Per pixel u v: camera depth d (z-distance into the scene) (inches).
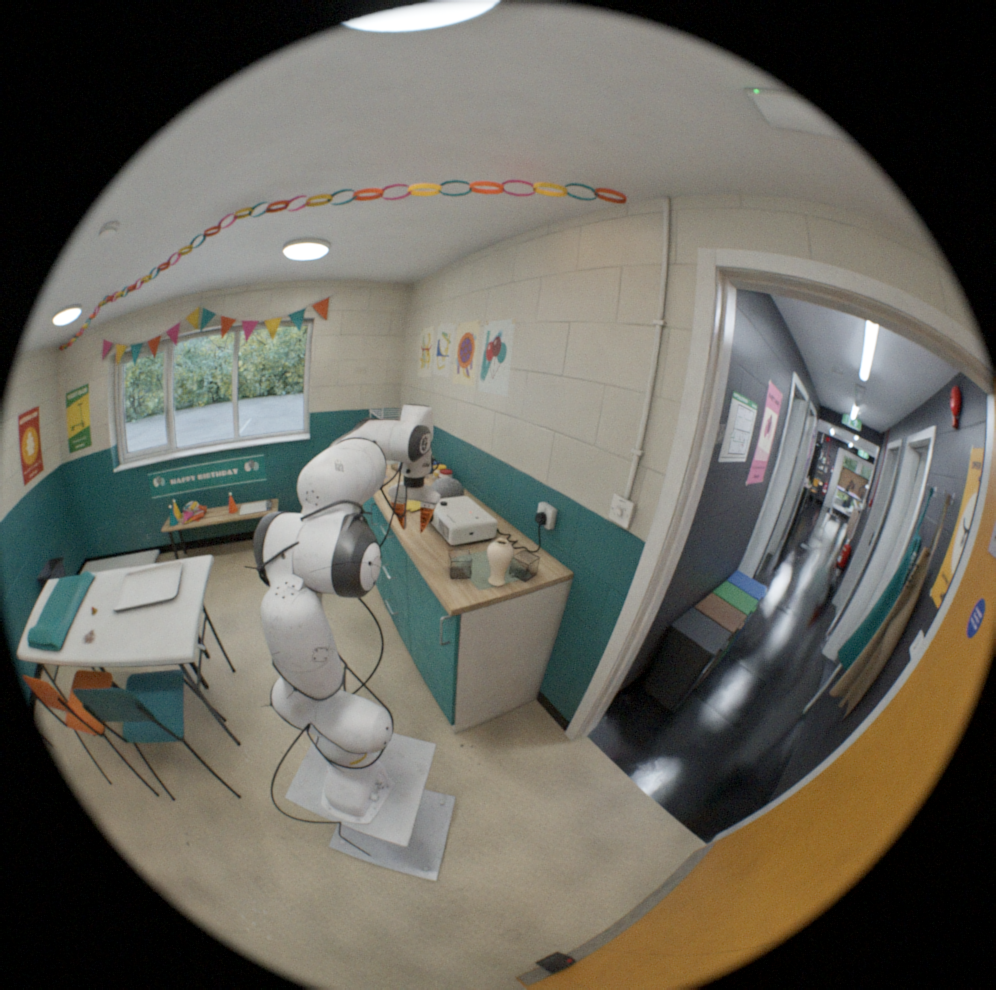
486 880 28.71
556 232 43.48
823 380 79.83
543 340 51.75
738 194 17.97
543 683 64.08
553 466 54.56
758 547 113.09
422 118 15.30
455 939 16.71
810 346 56.17
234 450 89.73
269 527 16.69
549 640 58.17
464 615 43.68
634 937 11.35
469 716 55.88
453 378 79.89
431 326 88.42
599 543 48.28
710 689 68.55
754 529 83.29
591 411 46.11
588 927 18.78
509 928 19.63
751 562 116.27
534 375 55.10
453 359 78.96
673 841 32.96
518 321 56.20
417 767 27.99
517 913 22.63
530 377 56.05
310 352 97.24
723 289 26.70
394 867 28.18
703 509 49.61
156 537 78.04
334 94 7.76
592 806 42.88
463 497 65.67
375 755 28.21
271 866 19.76
